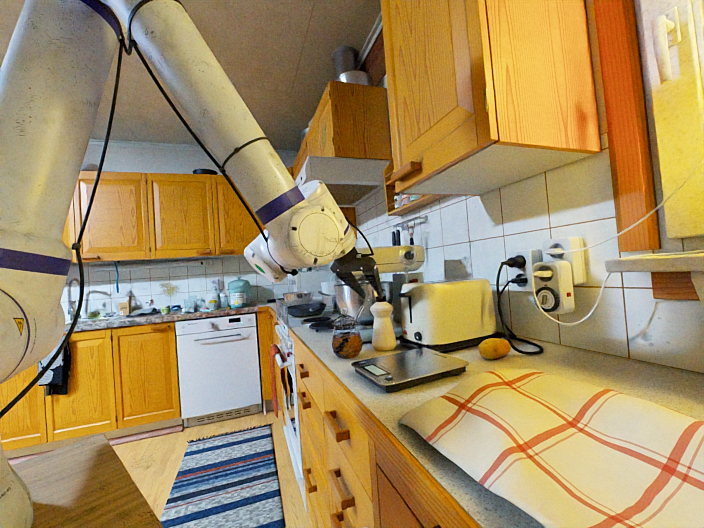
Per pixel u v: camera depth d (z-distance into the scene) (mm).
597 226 694
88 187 2384
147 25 410
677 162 540
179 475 1777
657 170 585
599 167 682
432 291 796
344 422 681
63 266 466
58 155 452
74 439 2123
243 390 2448
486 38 578
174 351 2301
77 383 2094
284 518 1411
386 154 1582
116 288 2562
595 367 617
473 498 298
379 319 875
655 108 564
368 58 1807
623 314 655
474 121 604
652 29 525
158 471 1836
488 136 574
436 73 708
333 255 495
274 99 2260
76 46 462
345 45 1770
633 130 605
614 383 534
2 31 1477
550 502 259
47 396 2035
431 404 424
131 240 2464
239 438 2153
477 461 321
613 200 660
